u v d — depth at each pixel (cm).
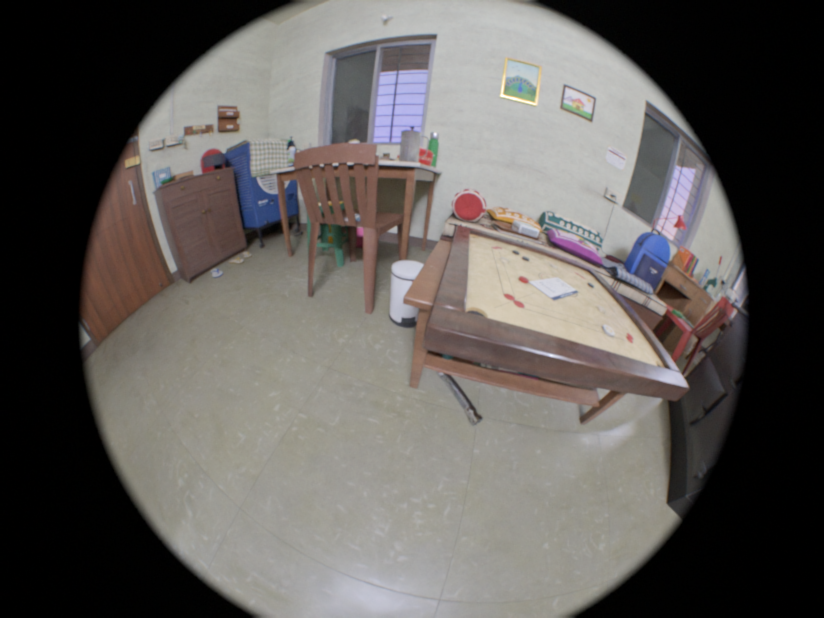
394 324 101.6
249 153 108.7
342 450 52.9
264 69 84.3
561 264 74.7
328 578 22.5
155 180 55.0
